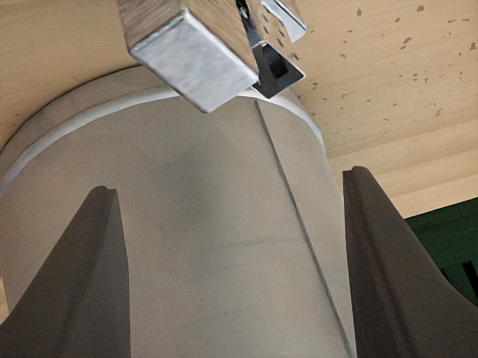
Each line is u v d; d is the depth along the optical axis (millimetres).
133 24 174
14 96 280
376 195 115
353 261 116
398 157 360
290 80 221
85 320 102
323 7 287
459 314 93
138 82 278
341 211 284
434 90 334
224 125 274
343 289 257
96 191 122
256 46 229
